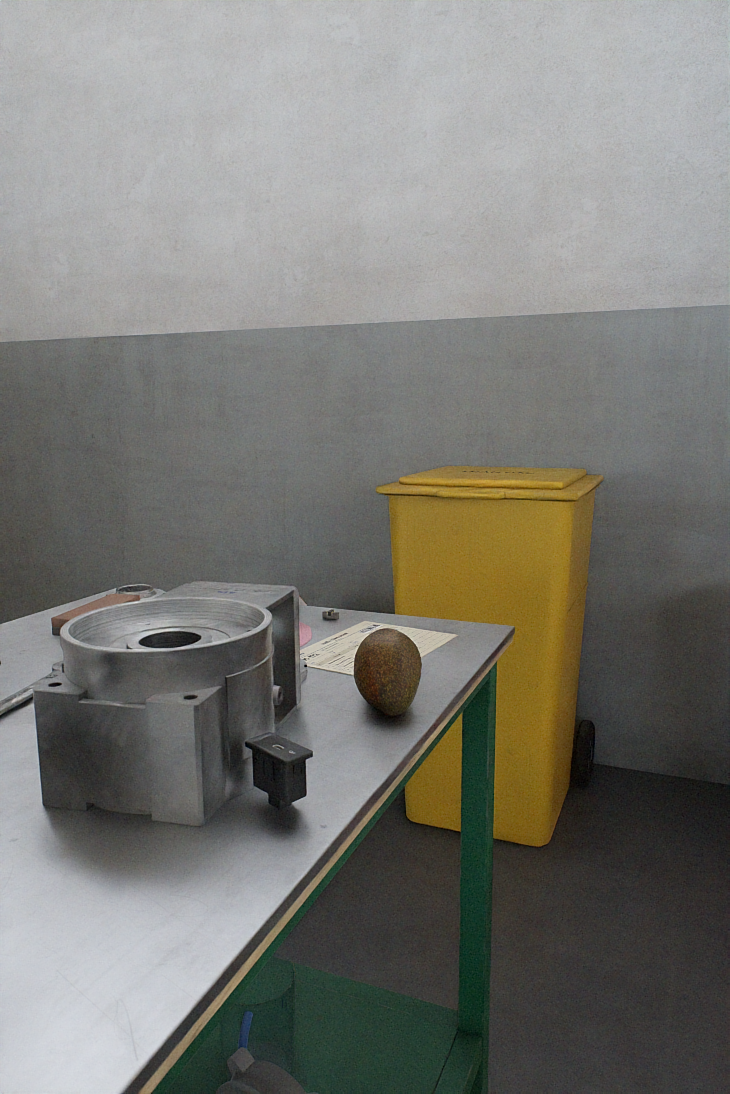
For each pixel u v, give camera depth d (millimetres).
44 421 3067
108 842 570
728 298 2104
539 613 1836
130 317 2839
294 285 2576
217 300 2693
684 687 2307
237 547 2821
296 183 2517
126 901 502
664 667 2320
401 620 1159
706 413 2169
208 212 2653
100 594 1336
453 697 850
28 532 3191
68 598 3165
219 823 595
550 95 2192
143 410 2882
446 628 1115
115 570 3050
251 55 2507
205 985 428
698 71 2048
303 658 983
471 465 2445
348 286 2506
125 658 588
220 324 2703
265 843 567
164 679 593
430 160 2345
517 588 1844
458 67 2273
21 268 2992
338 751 718
